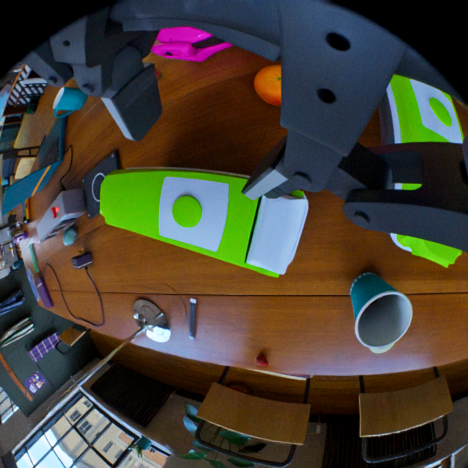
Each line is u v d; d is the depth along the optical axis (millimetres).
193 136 243
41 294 951
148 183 174
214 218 163
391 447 699
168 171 164
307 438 1217
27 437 930
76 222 453
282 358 354
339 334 286
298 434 494
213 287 347
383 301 217
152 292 420
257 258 163
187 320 410
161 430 1526
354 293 219
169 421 1637
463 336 151
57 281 713
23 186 306
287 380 1364
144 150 282
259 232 153
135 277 424
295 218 141
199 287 360
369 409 415
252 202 146
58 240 556
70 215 364
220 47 124
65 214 344
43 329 1927
